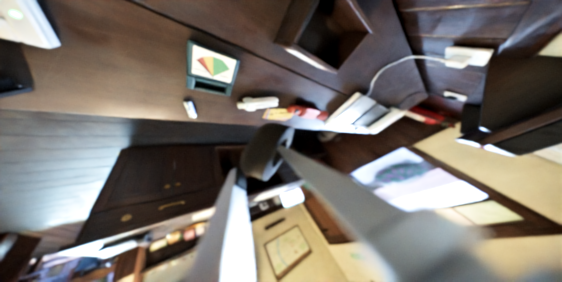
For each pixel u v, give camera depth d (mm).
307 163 85
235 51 223
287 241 2282
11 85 153
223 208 79
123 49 172
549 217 962
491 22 229
